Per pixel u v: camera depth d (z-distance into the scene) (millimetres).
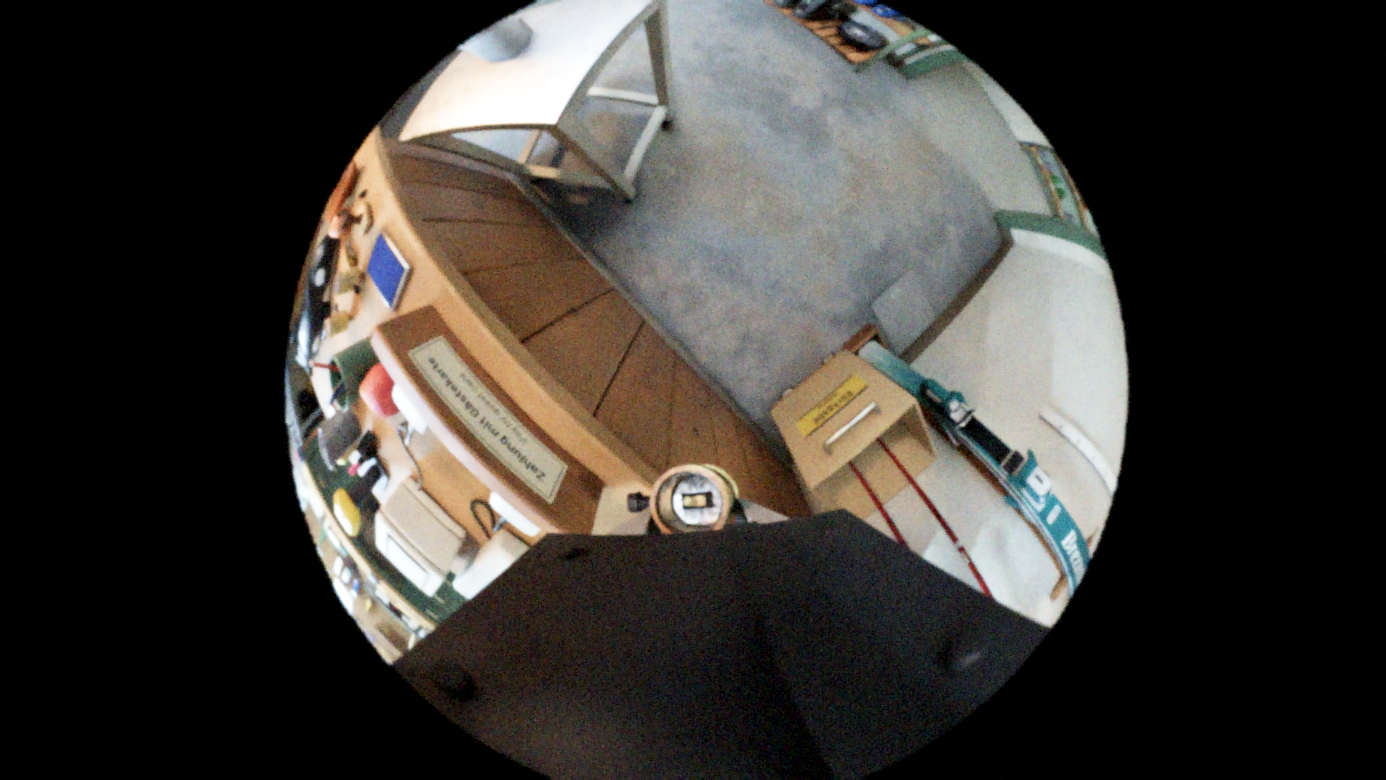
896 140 936
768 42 724
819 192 1060
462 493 355
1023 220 813
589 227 1067
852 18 480
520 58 204
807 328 1277
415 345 208
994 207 1026
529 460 273
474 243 401
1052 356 598
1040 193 891
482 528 371
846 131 938
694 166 1005
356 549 684
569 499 285
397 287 227
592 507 304
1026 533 416
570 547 57
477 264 381
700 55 766
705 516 151
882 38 487
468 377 260
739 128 943
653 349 881
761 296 1218
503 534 360
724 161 1002
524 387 302
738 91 864
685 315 1230
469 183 492
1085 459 315
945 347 1130
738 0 546
